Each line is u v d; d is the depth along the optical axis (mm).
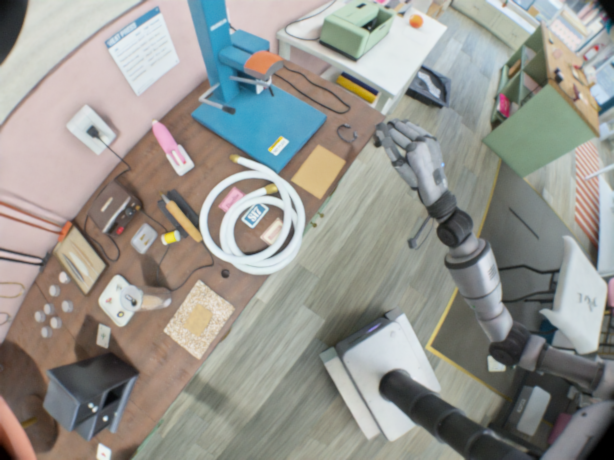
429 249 1641
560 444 261
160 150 688
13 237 421
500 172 1910
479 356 1447
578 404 1314
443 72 2215
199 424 1208
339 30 787
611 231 1663
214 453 1156
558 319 866
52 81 340
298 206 646
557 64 1219
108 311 542
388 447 1239
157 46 520
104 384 384
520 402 1268
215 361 1338
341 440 1246
